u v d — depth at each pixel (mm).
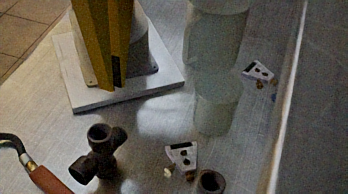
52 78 674
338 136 82
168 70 683
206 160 576
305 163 77
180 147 578
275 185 73
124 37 363
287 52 117
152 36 745
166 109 640
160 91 667
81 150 576
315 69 96
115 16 352
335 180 75
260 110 649
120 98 638
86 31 342
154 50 718
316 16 112
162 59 702
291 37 118
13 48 2034
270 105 658
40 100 639
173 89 672
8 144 577
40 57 709
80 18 338
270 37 785
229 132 614
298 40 104
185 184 547
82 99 626
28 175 544
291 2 875
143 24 646
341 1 118
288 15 840
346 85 93
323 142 81
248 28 801
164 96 659
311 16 112
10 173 544
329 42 104
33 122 607
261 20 823
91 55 358
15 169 549
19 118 611
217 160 577
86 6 323
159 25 792
